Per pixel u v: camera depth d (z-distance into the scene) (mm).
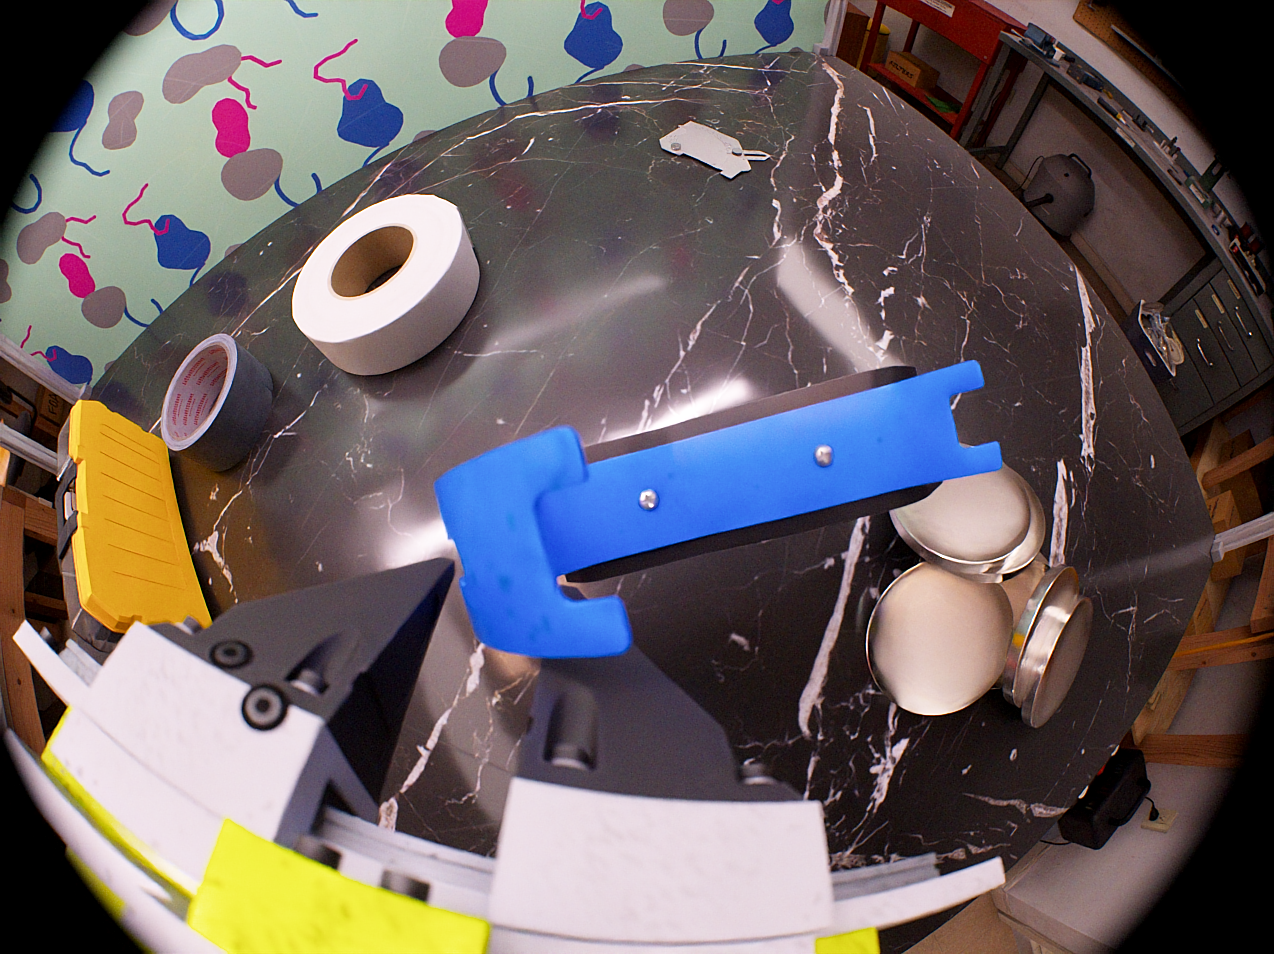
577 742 68
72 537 167
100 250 267
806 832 51
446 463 322
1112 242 1355
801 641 279
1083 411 320
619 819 50
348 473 323
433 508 312
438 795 253
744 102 457
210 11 153
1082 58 826
